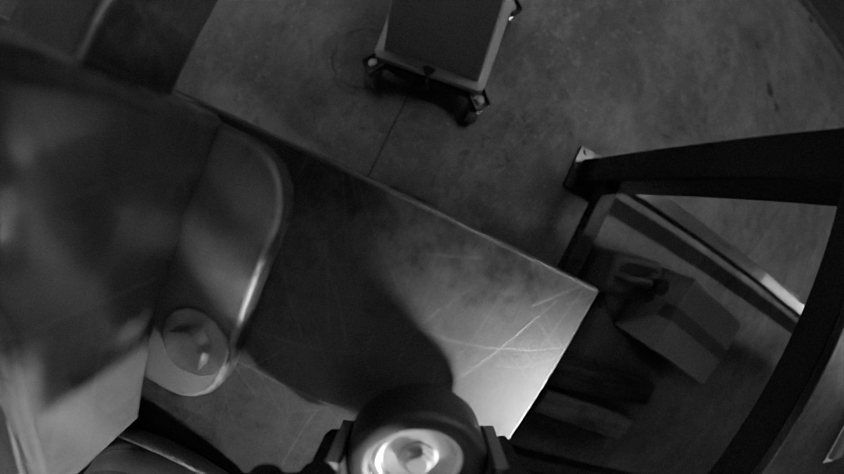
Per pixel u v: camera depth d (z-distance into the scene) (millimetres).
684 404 1215
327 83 1000
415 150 1038
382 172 1040
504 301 166
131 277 108
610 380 1093
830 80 1083
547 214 1081
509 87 1028
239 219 137
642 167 740
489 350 169
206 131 120
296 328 163
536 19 1005
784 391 234
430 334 166
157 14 84
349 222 158
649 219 1103
